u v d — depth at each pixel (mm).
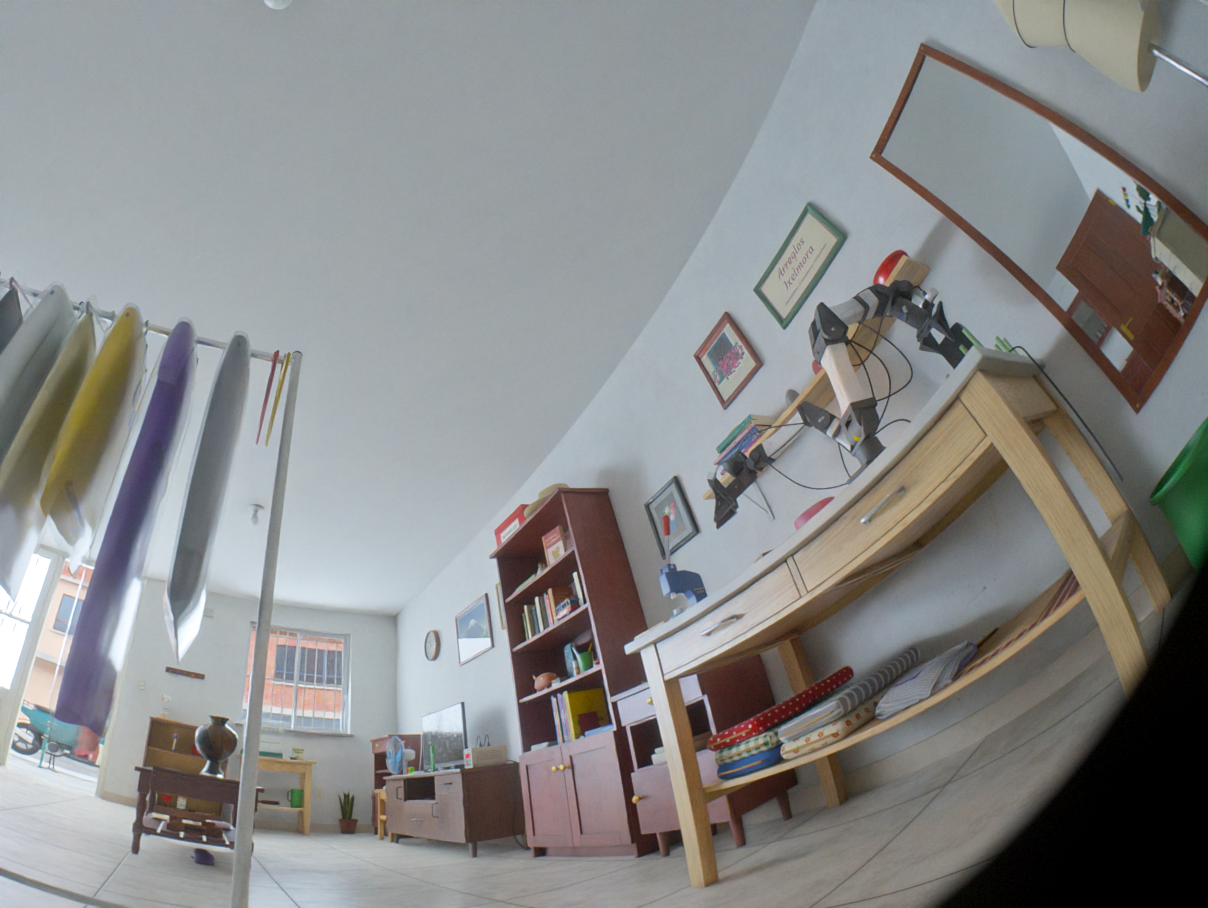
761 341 1726
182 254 2271
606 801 1041
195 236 2226
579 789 1189
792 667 915
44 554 3964
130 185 2108
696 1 1734
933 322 865
